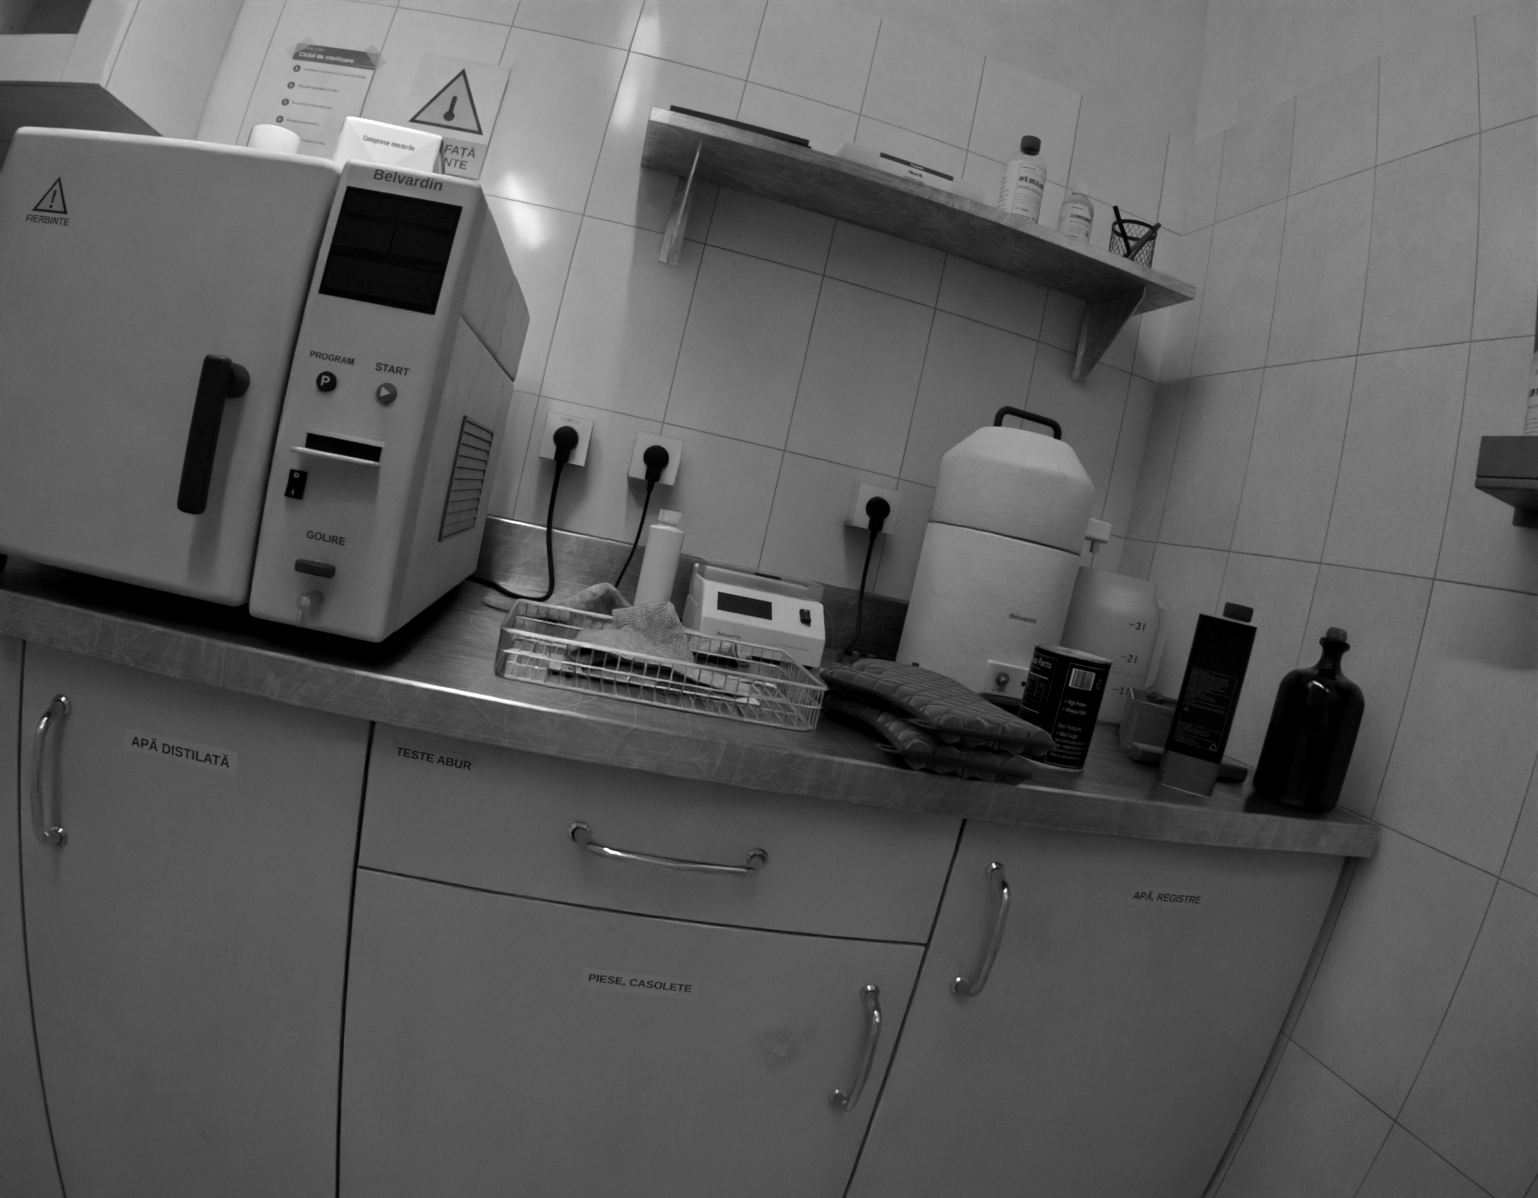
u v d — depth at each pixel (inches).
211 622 27.20
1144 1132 36.79
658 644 37.53
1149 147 58.92
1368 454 40.66
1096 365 60.19
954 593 47.66
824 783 29.63
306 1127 29.18
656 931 30.71
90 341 23.42
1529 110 30.05
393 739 28.13
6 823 25.63
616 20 51.06
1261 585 47.49
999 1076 34.48
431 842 28.81
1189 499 55.58
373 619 26.40
